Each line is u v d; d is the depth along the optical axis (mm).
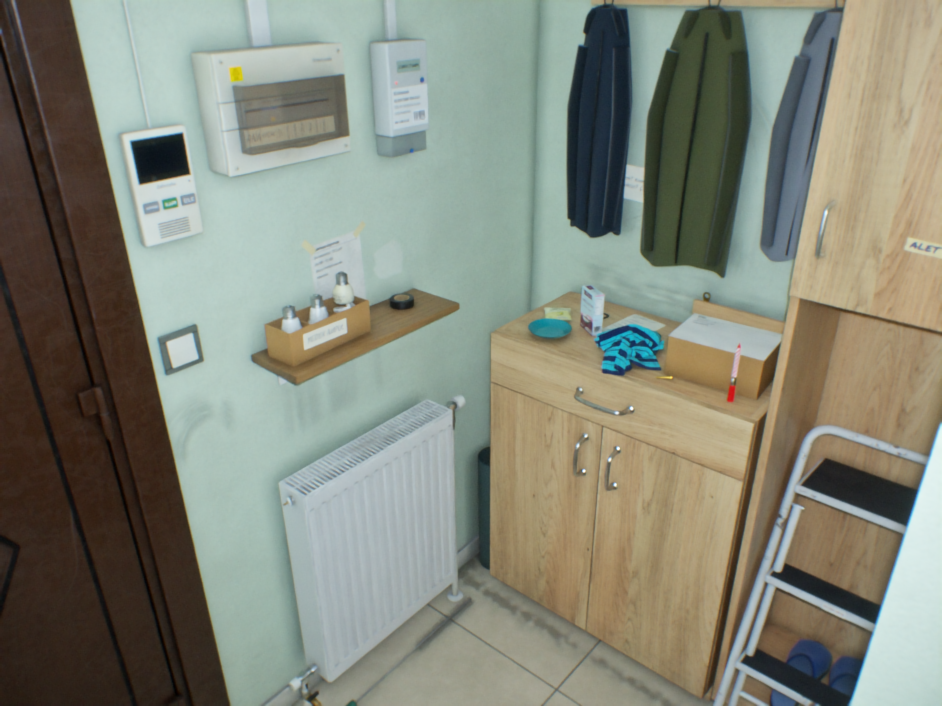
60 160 1195
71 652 1492
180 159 1339
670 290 2044
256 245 1542
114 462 1448
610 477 1903
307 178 1590
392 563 2007
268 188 1524
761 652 1852
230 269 1511
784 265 1815
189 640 1691
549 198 2200
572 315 2096
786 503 1786
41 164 1191
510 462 2134
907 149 1223
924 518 662
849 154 1282
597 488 1952
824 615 2060
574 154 1999
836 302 1383
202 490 1618
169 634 1662
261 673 1929
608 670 2138
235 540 1731
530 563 2234
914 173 1228
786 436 1690
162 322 1431
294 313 1556
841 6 1533
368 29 1598
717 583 1796
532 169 2188
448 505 2138
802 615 2107
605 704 2038
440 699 2059
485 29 1870
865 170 1274
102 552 1480
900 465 1779
